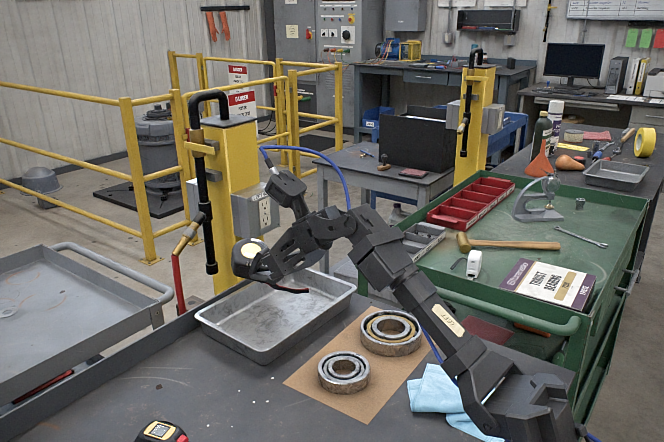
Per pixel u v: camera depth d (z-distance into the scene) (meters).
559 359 1.582
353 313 1.217
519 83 5.541
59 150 5.127
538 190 2.040
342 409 0.931
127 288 1.388
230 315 1.202
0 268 1.555
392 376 1.011
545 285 1.295
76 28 4.999
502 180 2.075
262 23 6.917
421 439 0.867
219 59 5.403
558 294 1.255
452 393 0.953
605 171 2.233
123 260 3.424
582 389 1.510
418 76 5.334
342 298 1.184
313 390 0.978
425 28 5.956
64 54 4.963
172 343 1.119
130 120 3.049
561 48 4.909
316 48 6.352
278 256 0.730
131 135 3.076
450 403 0.907
